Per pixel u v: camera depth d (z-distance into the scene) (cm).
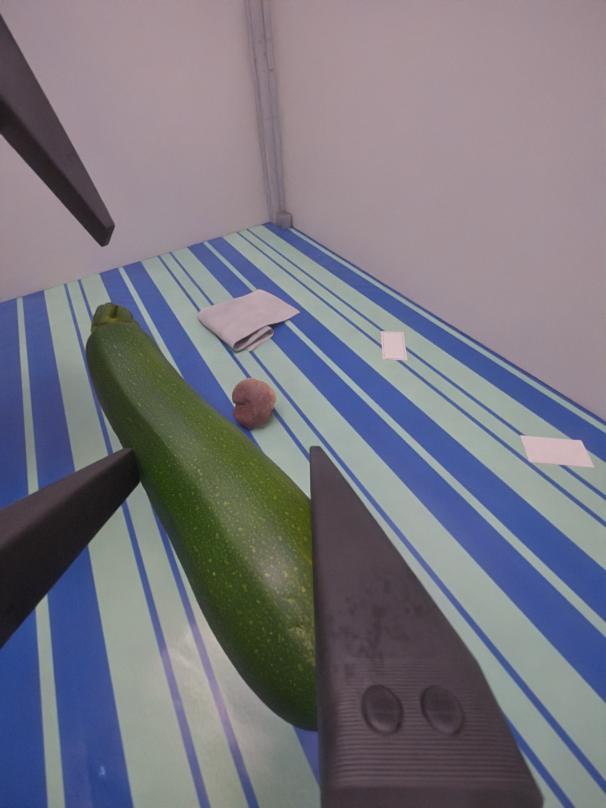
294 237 68.1
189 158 58.2
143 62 47.7
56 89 44.9
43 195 51.1
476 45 29.8
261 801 18.9
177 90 51.6
